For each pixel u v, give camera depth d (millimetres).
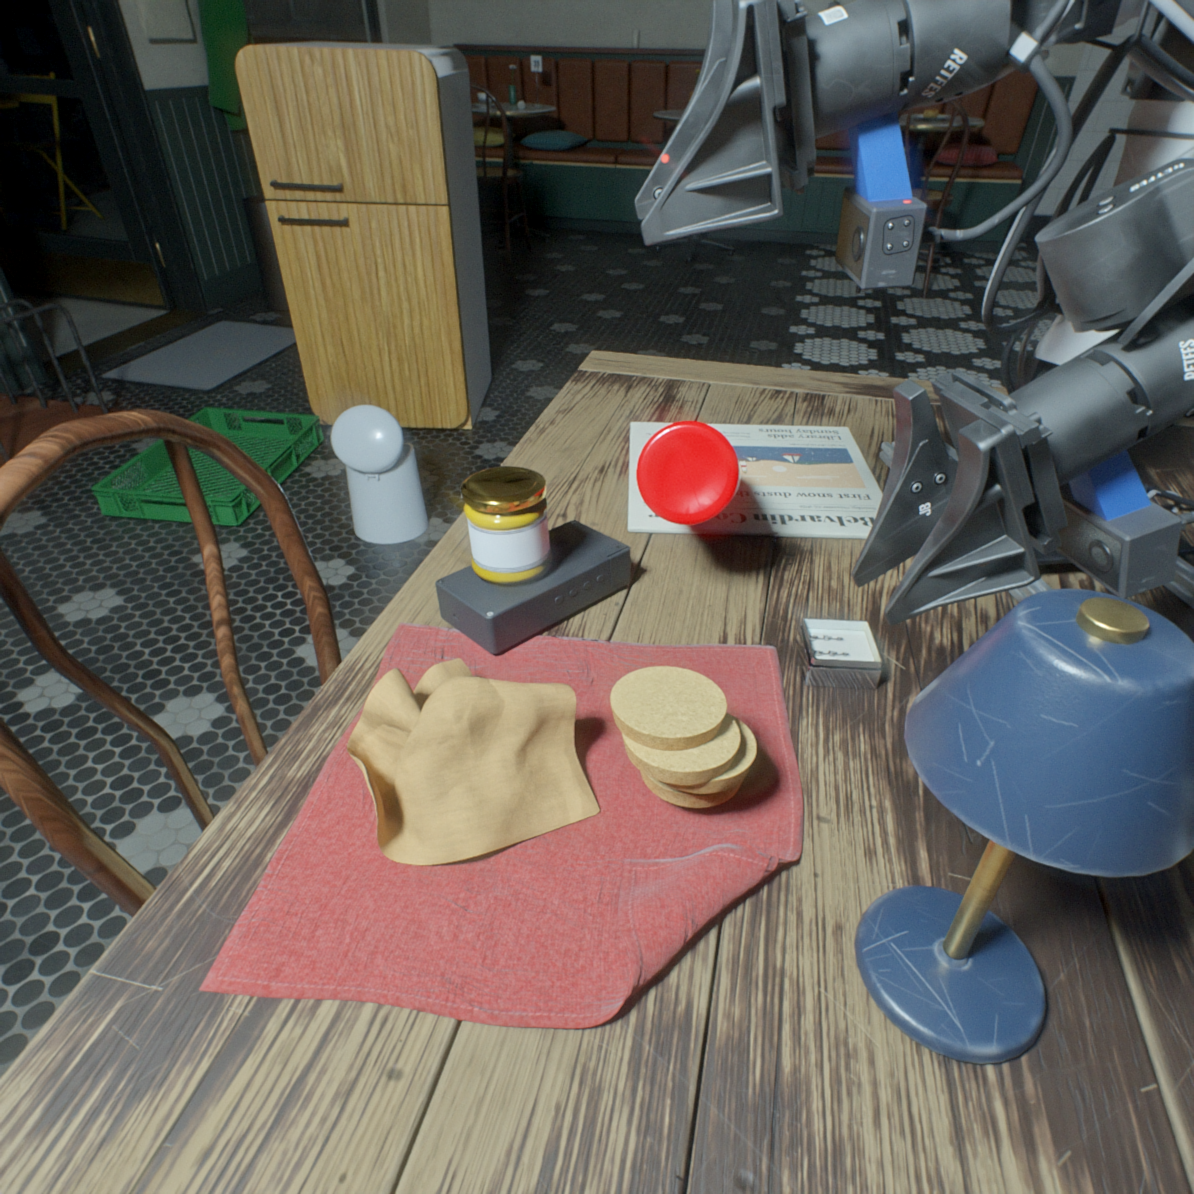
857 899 475
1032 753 297
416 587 732
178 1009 420
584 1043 407
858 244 490
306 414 2950
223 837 506
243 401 3040
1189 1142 378
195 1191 357
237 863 491
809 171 457
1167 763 288
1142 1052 409
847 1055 404
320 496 2442
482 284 3006
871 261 484
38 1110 383
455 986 428
